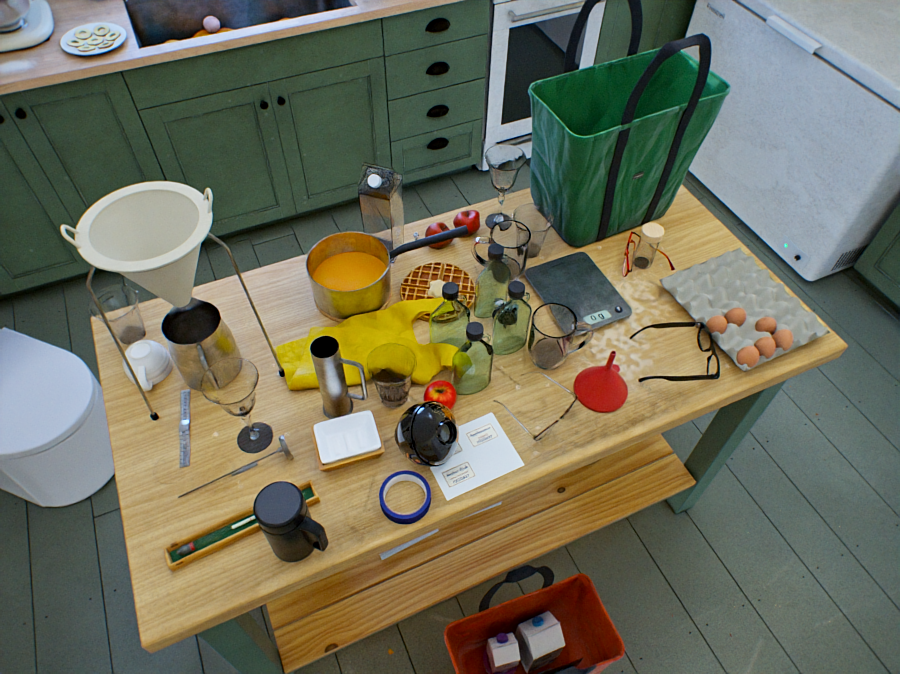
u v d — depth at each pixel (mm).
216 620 1106
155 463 1258
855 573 2041
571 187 1454
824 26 2373
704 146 3021
